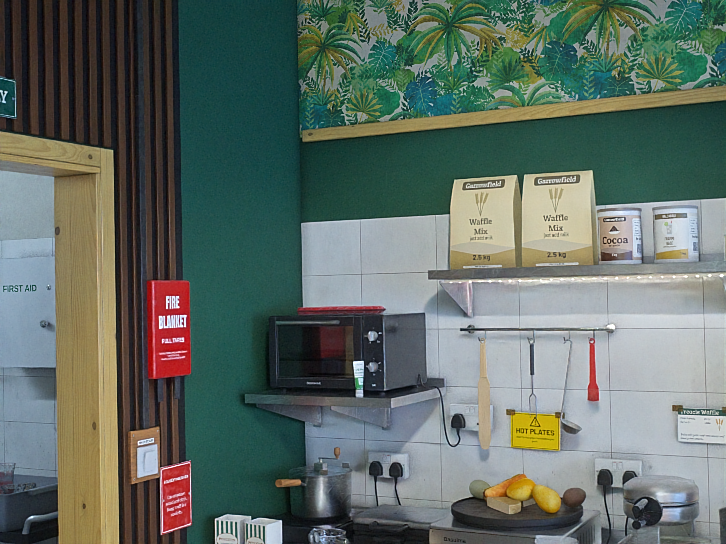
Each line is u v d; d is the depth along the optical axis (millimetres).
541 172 3513
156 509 3148
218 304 3464
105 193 2985
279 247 3806
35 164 2752
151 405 3123
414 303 3725
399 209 3756
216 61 3493
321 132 3889
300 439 3897
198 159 3390
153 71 3189
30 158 2736
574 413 3452
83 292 2973
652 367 3336
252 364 3630
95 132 2942
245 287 3606
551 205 3293
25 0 2739
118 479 3006
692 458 3276
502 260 3352
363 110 3828
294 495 3590
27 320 4371
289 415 3716
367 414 3628
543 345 3503
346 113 3861
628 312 3373
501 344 3572
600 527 3290
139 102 3087
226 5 3554
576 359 3451
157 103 3188
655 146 3339
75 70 2882
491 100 3598
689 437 3266
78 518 2972
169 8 3253
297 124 3942
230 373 3513
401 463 3693
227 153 3534
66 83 2847
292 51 3925
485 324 3600
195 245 3362
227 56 3550
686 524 3166
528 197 3331
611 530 3369
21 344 4386
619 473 3337
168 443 3207
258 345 3667
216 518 3314
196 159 3380
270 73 3786
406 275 3741
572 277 3180
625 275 3106
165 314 3129
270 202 3761
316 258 3914
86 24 2940
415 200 3727
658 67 3337
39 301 4341
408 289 3736
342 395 3411
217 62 3498
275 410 3636
